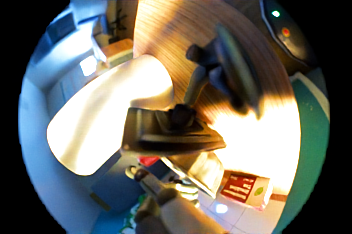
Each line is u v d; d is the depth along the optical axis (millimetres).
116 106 104
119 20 909
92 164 93
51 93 815
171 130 81
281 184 72
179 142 82
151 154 61
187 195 99
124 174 646
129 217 404
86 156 82
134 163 710
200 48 58
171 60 122
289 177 53
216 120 142
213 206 241
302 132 112
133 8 670
